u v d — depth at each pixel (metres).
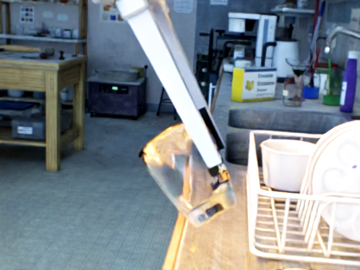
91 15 6.636
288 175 1.020
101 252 2.856
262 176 1.193
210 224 0.890
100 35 6.682
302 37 4.570
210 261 0.758
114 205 3.540
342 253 0.780
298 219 0.903
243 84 2.128
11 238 2.957
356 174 0.800
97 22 6.649
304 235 0.879
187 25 6.569
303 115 1.983
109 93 6.183
